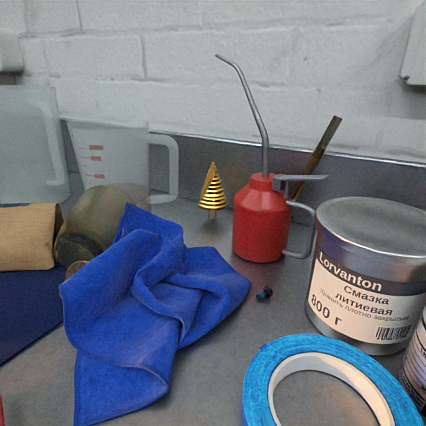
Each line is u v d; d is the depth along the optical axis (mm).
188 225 474
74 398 222
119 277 296
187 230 459
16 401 224
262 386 216
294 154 440
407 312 240
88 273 269
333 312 263
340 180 423
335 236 238
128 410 217
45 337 276
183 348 267
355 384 232
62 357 258
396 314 239
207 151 507
